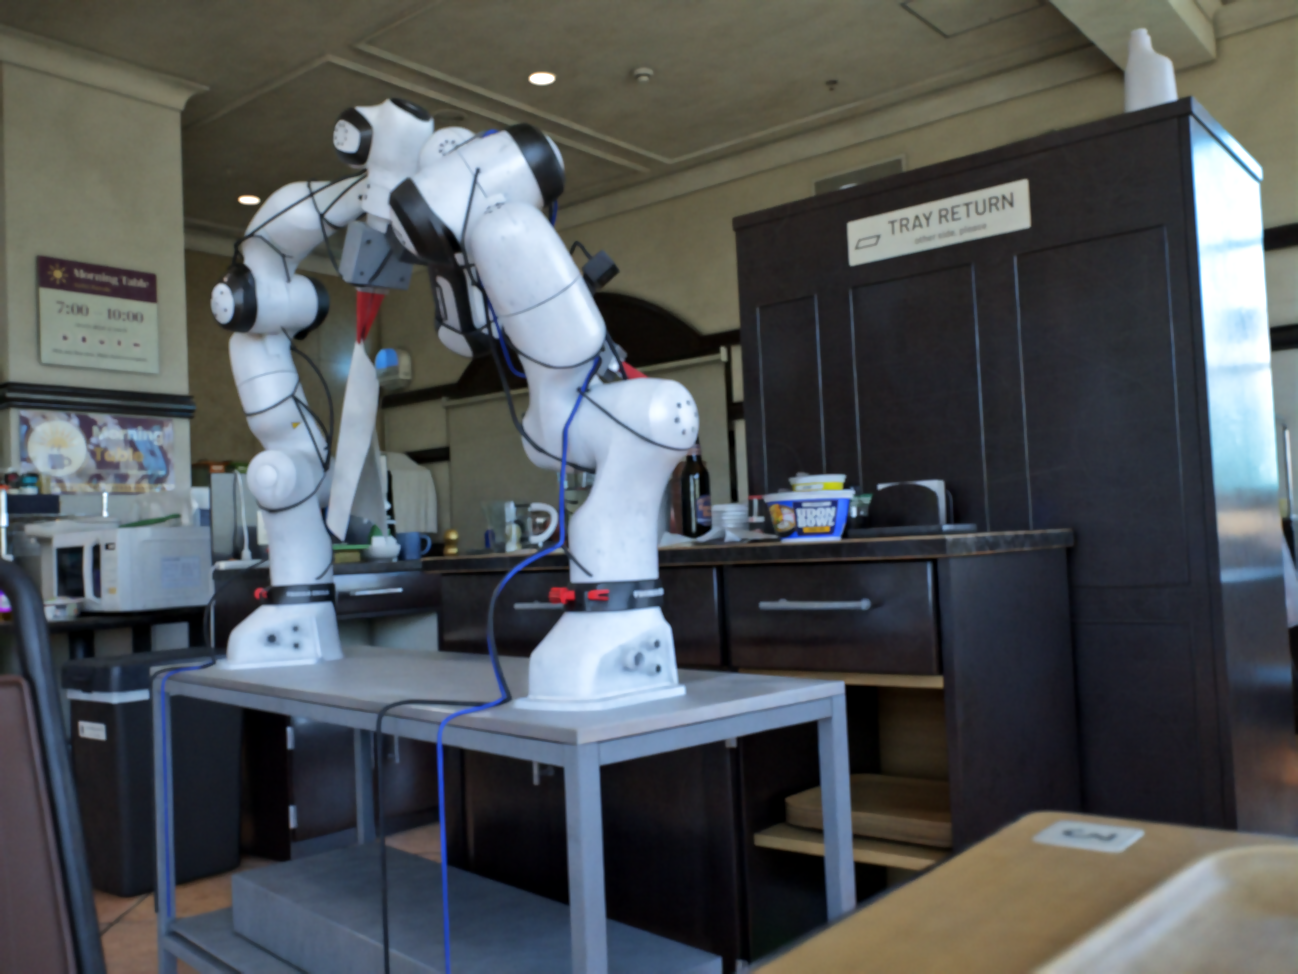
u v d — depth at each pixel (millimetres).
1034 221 1987
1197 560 1818
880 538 1596
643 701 1320
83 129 5145
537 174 1339
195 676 1914
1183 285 1833
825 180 6539
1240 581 1897
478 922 1671
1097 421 1918
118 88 5268
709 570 1804
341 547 3445
